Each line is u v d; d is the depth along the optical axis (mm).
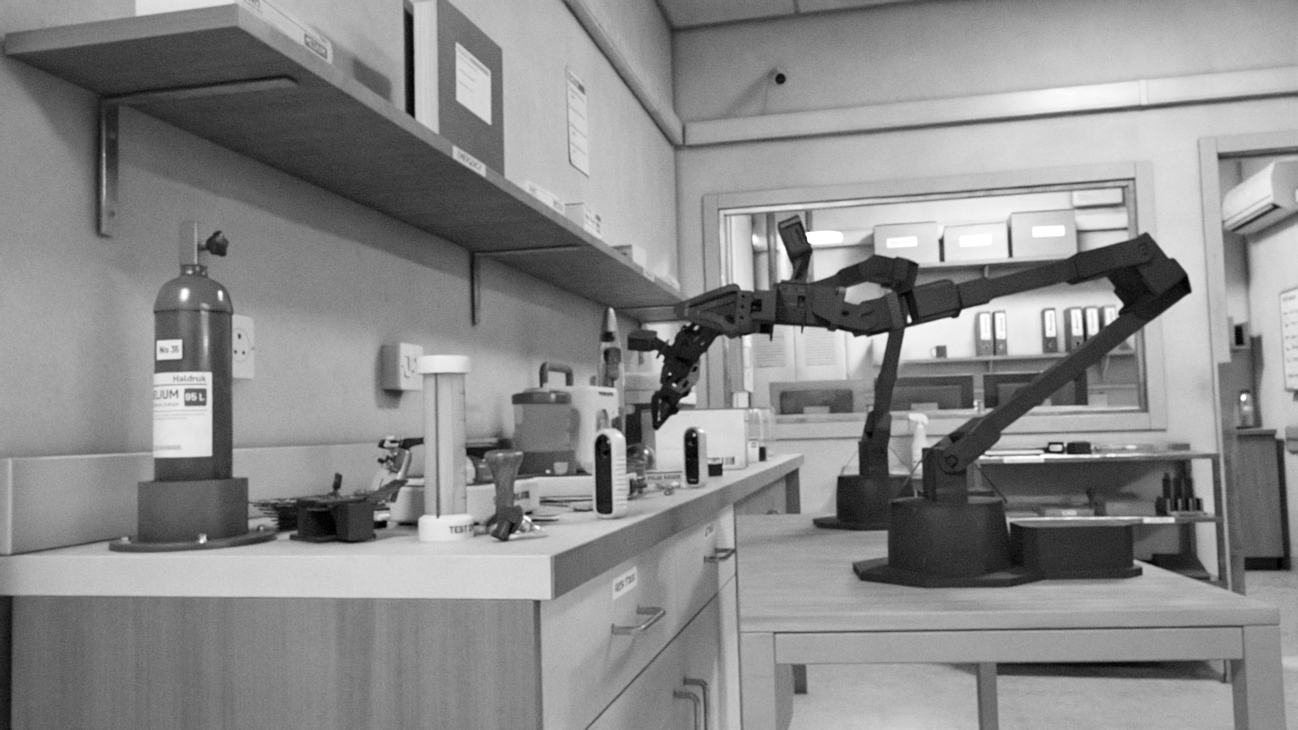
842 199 4675
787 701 3144
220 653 998
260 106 1282
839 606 966
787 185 4738
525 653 932
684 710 1587
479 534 1145
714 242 4785
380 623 964
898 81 4655
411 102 1790
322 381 1704
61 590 1041
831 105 4714
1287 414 6494
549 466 1893
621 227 3772
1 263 1087
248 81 1183
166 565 1017
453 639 948
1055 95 4459
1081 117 4477
